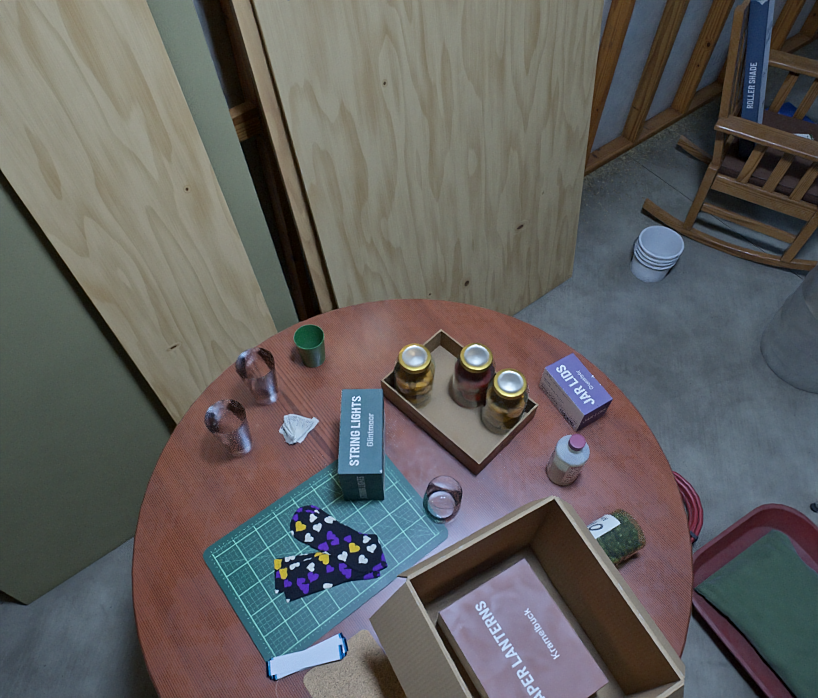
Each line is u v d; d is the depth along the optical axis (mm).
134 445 2020
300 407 1562
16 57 1184
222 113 1532
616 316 2845
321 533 1389
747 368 2707
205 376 1933
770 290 2934
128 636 2120
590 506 1436
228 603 1317
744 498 2398
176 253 1628
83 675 2056
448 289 2430
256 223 1790
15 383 1628
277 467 1478
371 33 1606
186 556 1367
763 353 2731
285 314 2083
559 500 1131
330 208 1851
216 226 1653
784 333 2571
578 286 2934
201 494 1441
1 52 1165
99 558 2249
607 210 3197
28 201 1341
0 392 1618
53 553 2091
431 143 1946
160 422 2030
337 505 1428
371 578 1344
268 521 1407
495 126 2074
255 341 1976
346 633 1289
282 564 1355
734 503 2388
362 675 1245
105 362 1760
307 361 1595
